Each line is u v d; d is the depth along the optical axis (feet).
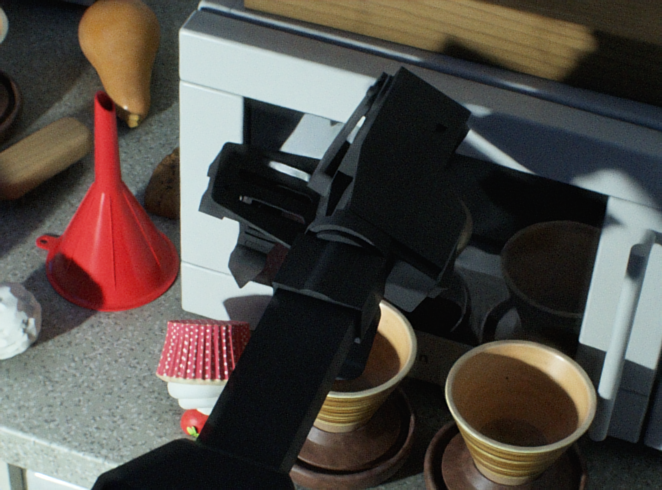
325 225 2.770
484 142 3.496
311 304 2.711
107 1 4.696
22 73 4.788
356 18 3.545
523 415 3.804
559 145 3.440
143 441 3.886
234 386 2.606
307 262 2.752
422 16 3.496
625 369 3.785
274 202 3.237
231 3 3.619
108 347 4.081
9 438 3.893
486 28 3.471
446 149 2.947
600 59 3.443
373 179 2.833
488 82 3.511
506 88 3.505
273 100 3.599
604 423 3.711
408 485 3.858
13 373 3.998
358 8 3.527
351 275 2.738
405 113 2.930
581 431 3.579
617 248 3.567
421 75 3.503
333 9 3.546
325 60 3.514
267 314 2.696
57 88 4.751
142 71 4.649
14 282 4.039
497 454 3.570
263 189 3.239
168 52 4.902
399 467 3.826
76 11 5.011
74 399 3.958
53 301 4.173
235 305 4.046
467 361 3.702
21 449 3.906
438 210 2.864
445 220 2.861
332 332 2.678
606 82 3.476
